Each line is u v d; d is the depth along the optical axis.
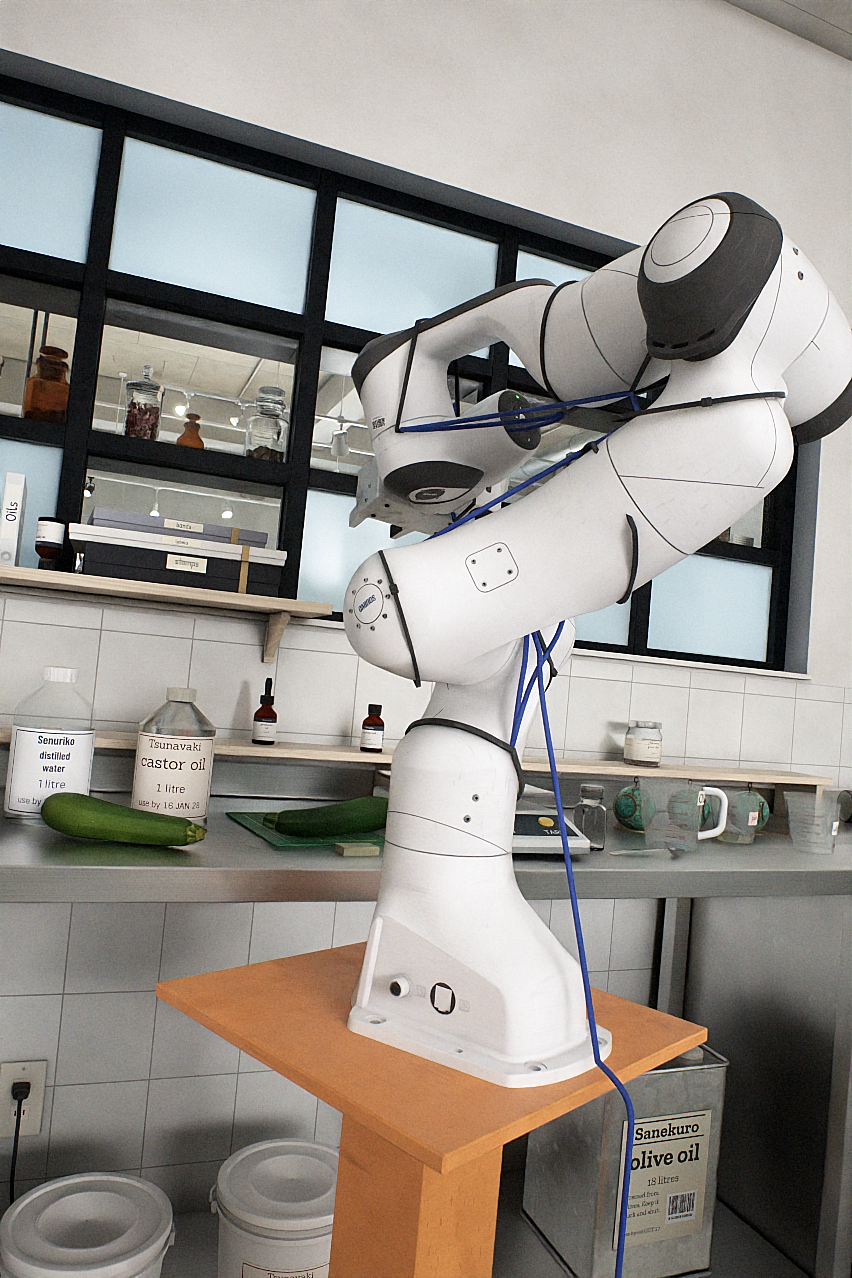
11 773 1.104
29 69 1.454
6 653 1.395
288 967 0.814
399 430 0.900
